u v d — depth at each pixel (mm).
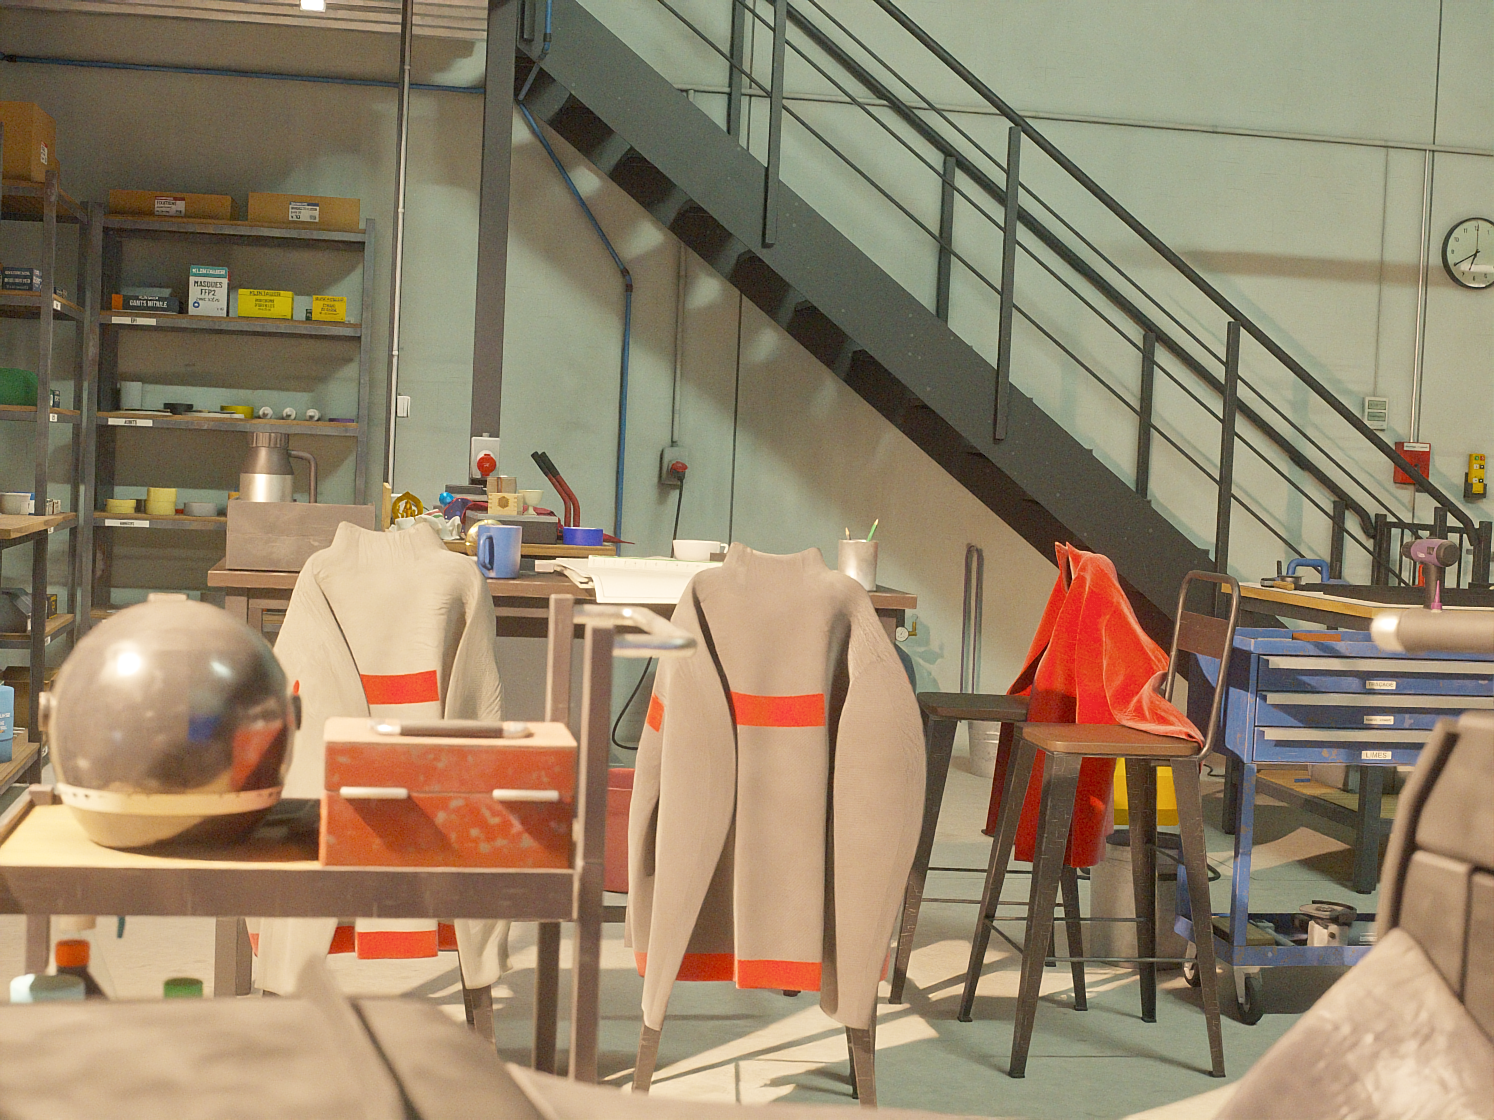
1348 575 9415
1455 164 9397
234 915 1957
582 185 8711
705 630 3545
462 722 2055
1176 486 9246
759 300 8813
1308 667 4640
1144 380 9144
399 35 8545
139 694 2006
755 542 8925
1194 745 4289
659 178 8710
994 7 8979
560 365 8737
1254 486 9311
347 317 8572
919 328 8069
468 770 2038
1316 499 9367
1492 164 9429
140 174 8395
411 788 2029
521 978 4818
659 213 8718
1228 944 4706
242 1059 1036
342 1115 965
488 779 2042
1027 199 9053
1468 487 9452
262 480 4186
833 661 3553
